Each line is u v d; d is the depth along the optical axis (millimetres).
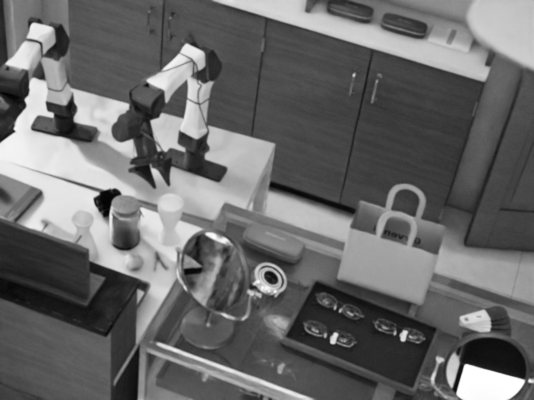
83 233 2637
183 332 2375
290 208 4063
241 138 3188
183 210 2918
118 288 2329
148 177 2713
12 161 2985
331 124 3756
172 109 3984
